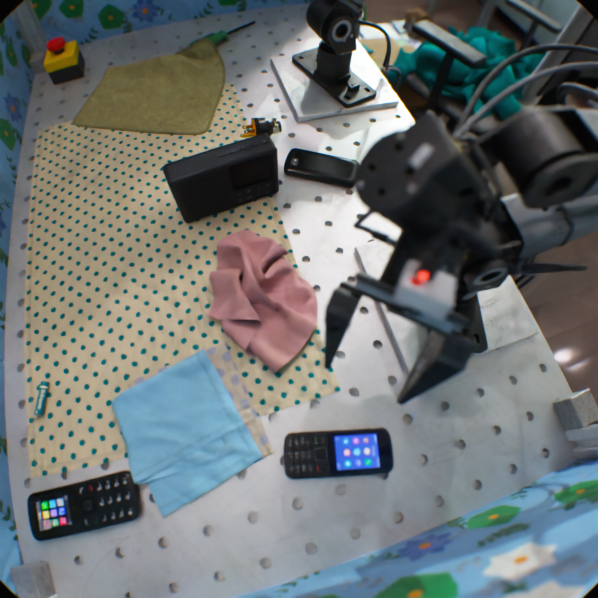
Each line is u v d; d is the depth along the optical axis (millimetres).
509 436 416
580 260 1418
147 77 657
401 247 301
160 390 419
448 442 413
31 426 404
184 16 758
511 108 1031
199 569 353
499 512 344
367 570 317
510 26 2222
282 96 652
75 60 640
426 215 242
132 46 726
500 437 416
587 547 198
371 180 245
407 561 307
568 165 222
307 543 367
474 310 460
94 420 411
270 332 457
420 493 390
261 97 650
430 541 337
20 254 502
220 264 500
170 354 447
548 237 330
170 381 423
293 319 451
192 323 465
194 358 429
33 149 592
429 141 218
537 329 463
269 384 436
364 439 403
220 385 426
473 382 443
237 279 454
